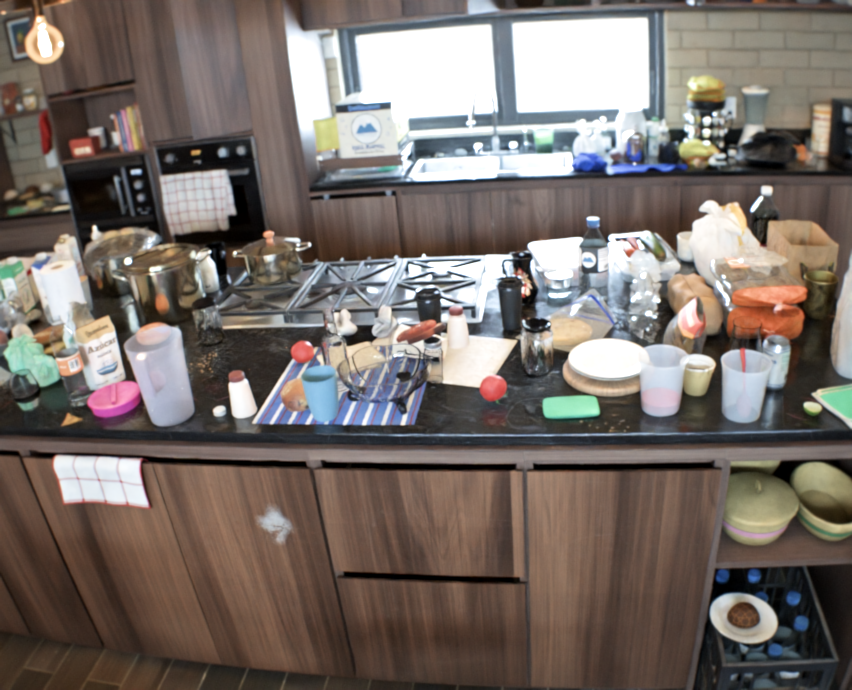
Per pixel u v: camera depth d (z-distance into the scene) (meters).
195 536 1.929
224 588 2.006
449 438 1.694
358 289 2.443
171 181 3.938
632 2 3.562
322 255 4.106
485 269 2.585
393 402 1.777
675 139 4.122
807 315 2.058
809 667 1.652
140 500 1.885
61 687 2.189
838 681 1.928
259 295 2.565
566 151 4.144
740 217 2.174
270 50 3.630
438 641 1.976
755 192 3.600
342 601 1.956
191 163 3.943
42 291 2.609
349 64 4.319
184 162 3.946
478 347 2.065
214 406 1.900
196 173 3.908
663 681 1.939
